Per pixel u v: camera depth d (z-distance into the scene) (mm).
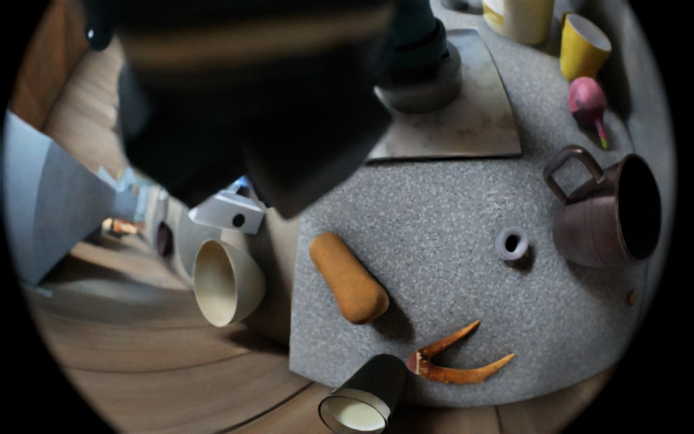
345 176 60
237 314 284
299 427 113
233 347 281
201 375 161
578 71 136
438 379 147
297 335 268
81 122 982
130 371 82
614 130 110
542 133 193
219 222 374
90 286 190
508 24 219
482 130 233
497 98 231
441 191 249
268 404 147
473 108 247
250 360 252
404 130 288
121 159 1551
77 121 926
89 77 961
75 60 650
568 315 102
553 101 189
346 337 237
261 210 468
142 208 1080
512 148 206
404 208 265
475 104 247
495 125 225
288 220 61
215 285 395
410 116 291
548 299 131
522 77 224
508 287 168
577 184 149
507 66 241
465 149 239
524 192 192
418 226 249
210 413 93
